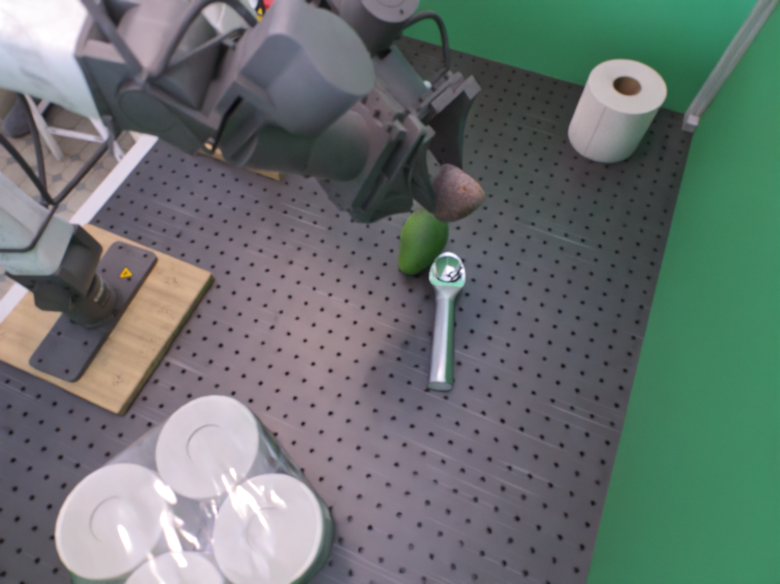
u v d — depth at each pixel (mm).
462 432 635
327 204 788
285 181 808
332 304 713
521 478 610
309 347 685
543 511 594
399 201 502
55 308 597
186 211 783
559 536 593
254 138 349
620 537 517
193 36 325
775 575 290
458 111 521
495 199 790
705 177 691
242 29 338
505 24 859
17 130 1904
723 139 677
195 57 323
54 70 305
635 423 597
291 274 734
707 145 739
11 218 487
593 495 602
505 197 792
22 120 1904
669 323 612
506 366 672
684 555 389
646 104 737
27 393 660
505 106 876
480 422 640
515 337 690
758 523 320
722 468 383
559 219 773
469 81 499
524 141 841
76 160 1882
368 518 592
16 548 581
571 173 811
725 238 543
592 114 765
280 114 330
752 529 323
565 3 793
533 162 822
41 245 521
